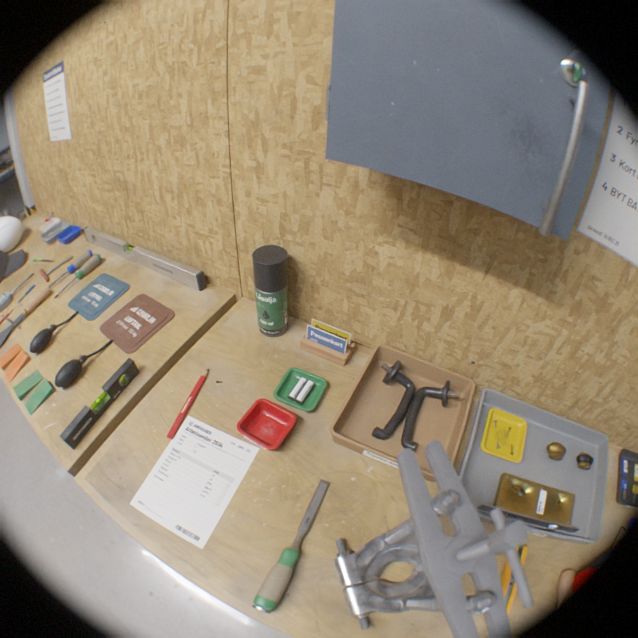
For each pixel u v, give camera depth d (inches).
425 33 9.18
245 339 29.18
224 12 15.09
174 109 22.37
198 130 22.88
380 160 14.11
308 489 20.25
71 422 20.17
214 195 26.54
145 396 24.42
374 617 13.76
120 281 34.04
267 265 24.18
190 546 16.68
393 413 24.44
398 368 25.00
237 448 22.06
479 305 21.40
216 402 24.62
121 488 18.77
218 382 25.91
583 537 15.18
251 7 14.36
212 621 33.58
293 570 16.19
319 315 29.59
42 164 38.36
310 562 16.63
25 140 37.19
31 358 25.62
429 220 19.61
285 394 25.36
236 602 14.27
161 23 16.83
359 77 11.84
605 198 12.46
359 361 28.00
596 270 15.19
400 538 14.57
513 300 19.77
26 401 22.18
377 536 16.99
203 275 32.64
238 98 19.71
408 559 16.13
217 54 17.73
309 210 23.38
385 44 10.27
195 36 17.10
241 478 20.49
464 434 23.17
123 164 29.31
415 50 9.93
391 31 9.73
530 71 8.13
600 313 16.43
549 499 17.73
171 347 28.09
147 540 16.44
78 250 38.90
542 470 20.21
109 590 33.57
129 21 17.20
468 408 22.82
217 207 27.24
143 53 19.39
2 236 36.35
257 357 27.87
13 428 51.47
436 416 24.23
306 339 28.21
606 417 20.08
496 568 8.61
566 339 19.00
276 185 23.25
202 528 17.67
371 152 14.05
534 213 11.91
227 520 18.31
